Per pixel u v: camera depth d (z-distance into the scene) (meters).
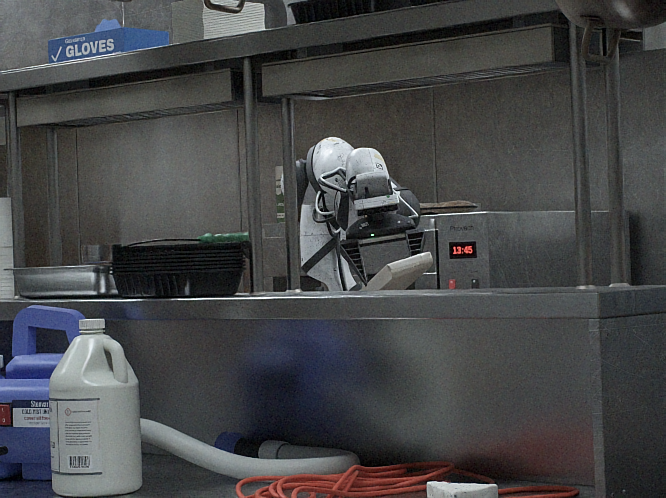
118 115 3.477
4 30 5.987
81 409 2.890
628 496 2.536
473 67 2.818
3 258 3.704
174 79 3.291
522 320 2.902
